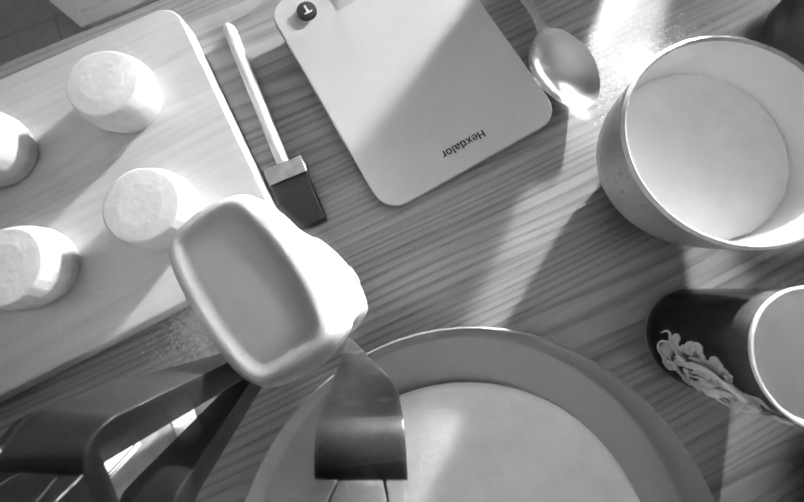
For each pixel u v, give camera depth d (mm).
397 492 56
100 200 230
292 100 263
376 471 59
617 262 240
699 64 211
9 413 227
